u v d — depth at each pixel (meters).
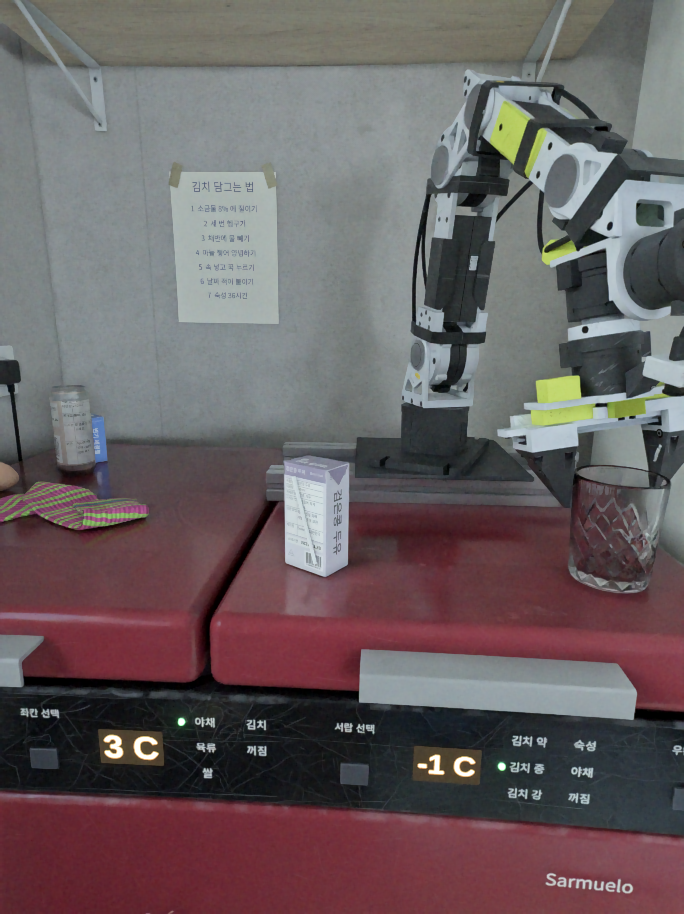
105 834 0.520
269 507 0.768
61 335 1.153
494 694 0.422
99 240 1.103
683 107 0.804
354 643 0.458
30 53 1.035
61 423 0.833
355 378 1.134
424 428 0.788
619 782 0.472
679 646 0.443
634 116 0.995
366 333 1.111
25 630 0.475
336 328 1.113
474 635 0.452
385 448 0.824
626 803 0.476
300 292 1.101
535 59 0.971
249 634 0.463
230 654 0.468
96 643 0.474
